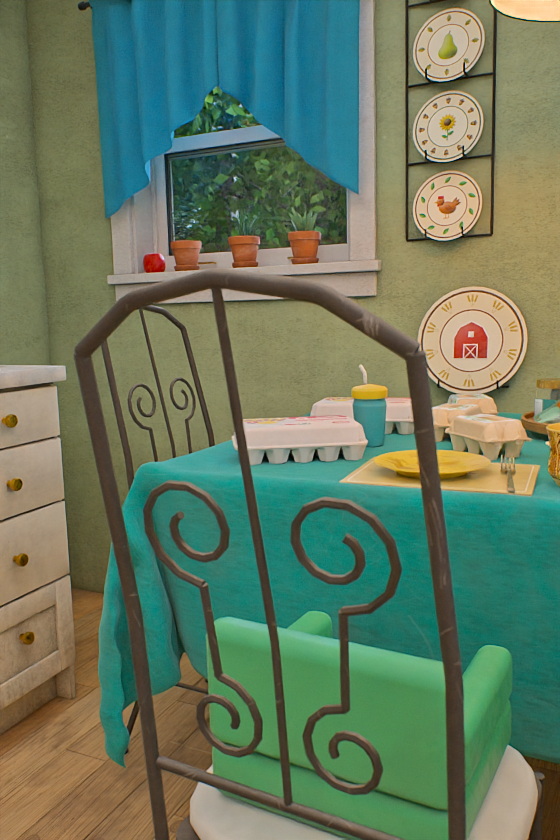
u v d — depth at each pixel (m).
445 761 0.724
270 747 0.825
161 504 1.317
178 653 1.406
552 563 1.027
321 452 1.395
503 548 1.052
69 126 2.555
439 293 2.092
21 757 1.755
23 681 1.819
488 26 1.938
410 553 1.116
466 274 2.052
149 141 2.301
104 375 2.644
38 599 1.855
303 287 0.539
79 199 2.581
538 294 1.979
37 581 1.850
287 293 0.546
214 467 1.370
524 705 1.071
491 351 2.017
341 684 0.665
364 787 0.682
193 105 2.285
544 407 1.584
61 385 2.737
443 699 0.715
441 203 2.027
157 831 0.834
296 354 2.309
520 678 1.069
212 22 2.179
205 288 0.583
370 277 2.154
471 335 2.040
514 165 1.959
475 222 1.988
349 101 2.055
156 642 1.310
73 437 2.748
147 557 1.311
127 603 0.769
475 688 0.845
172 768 0.804
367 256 2.145
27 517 1.810
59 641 1.932
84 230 2.591
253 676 0.823
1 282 2.515
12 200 2.545
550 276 1.960
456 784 0.626
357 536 1.151
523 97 1.926
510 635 1.067
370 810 0.773
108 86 2.393
